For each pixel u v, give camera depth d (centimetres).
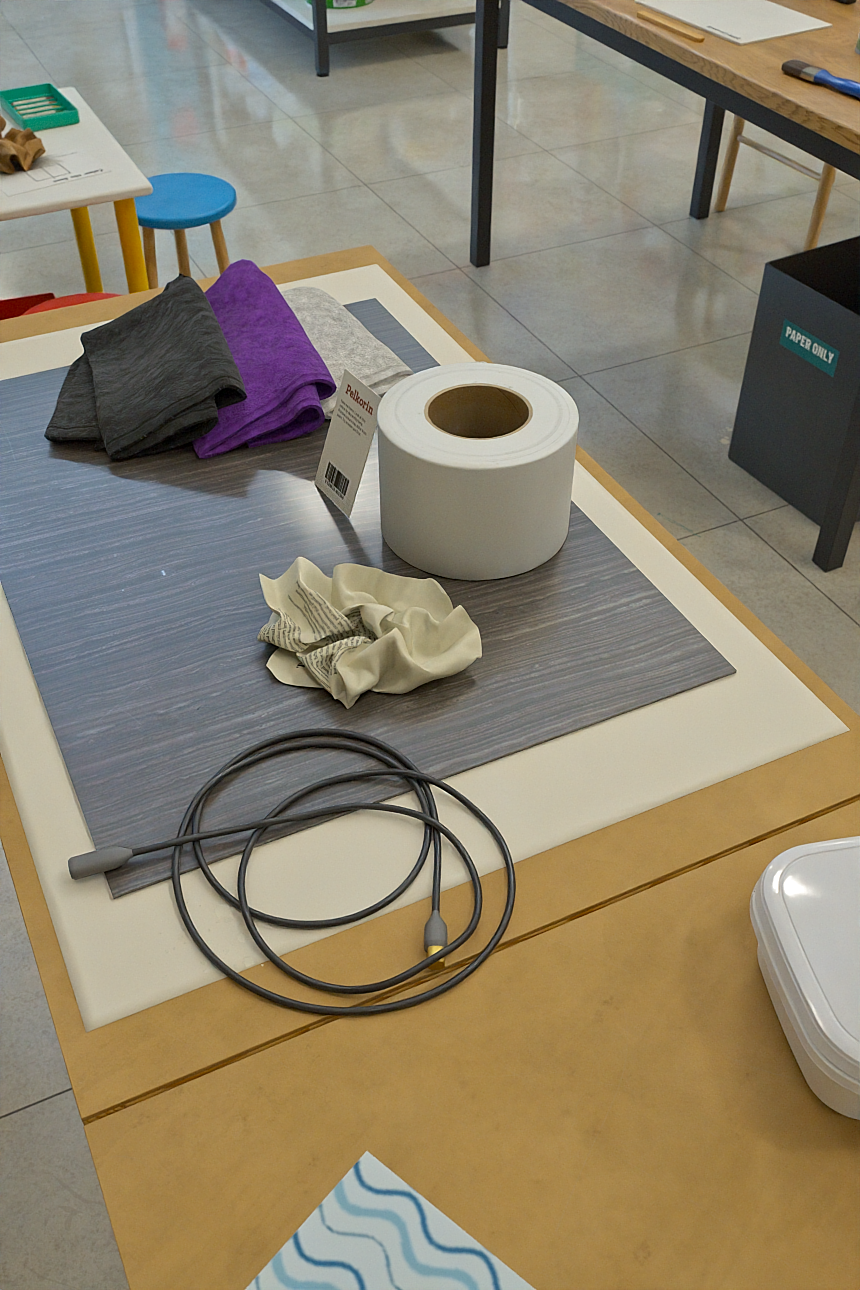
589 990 69.6
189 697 86.4
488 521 92.0
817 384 221.9
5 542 99.6
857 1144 62.9
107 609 93.4
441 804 79.6
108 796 79.7
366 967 70.7
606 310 298.9
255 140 381.2
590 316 296.6
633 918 73.1
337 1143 63.0
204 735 83.7
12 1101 149.3
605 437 257.5
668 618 92.6
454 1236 59.5
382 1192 61.0
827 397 220.8
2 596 95.1
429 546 94.7
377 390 113.0
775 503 240.1
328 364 114.0
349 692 84.0
